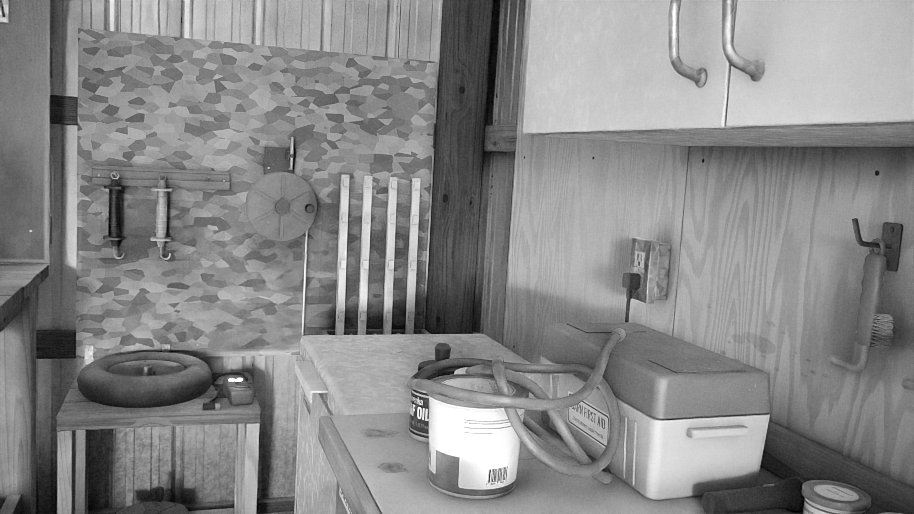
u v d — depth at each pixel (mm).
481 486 1080
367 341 2008
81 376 2457
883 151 1075
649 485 1109
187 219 2763
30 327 2462
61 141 2676
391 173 2950
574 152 1927
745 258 1334
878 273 1045
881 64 676
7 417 2473
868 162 1099
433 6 2985
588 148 1860
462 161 2896
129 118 2671
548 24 1301
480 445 1071
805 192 1209
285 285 2887
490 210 2989
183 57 2697
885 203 1071
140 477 2879
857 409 1108
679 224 1514
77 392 2539
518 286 2230
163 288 2767
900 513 956
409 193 2979
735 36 857
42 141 2483
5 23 2416
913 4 648
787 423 1235
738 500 1068
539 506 1072
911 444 1025
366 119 2900
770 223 1279
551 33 1289
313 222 2889
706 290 1432
